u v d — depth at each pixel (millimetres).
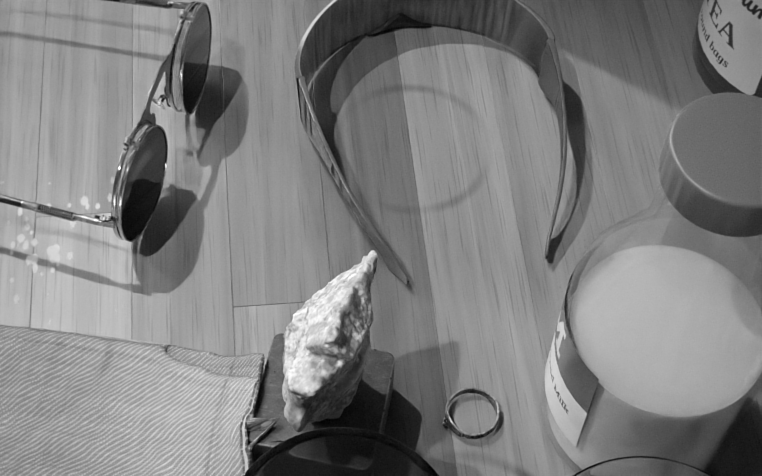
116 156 615
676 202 406
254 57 651
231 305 573
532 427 545
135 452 527
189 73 606
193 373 538
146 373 543
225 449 515
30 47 650
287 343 482
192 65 609
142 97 634
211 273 581
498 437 542
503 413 548
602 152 625
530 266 589
